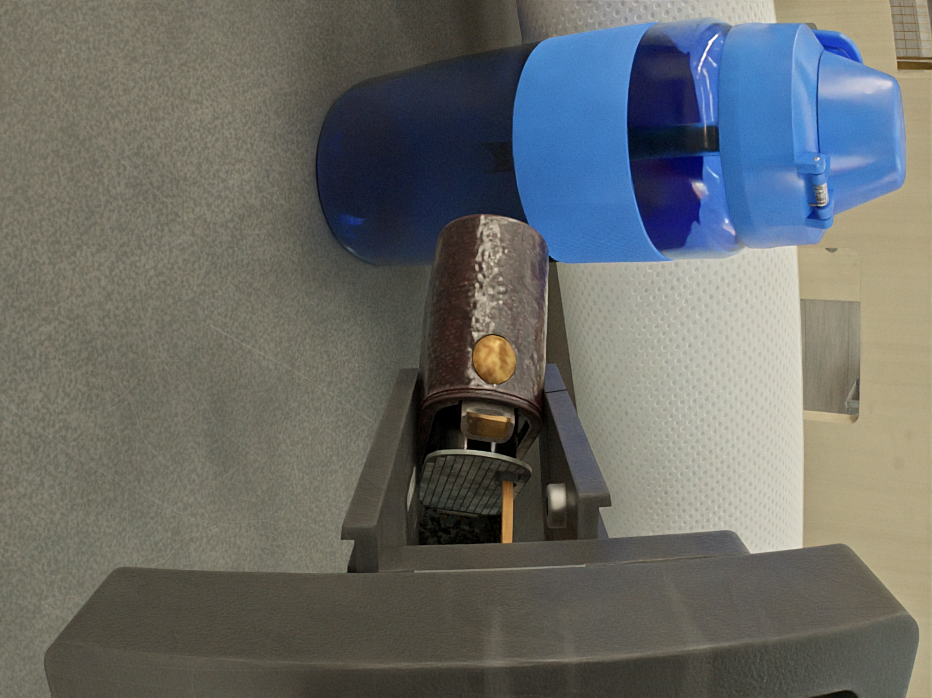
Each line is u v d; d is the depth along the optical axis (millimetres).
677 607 78
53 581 245
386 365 380
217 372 301
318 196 339
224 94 295
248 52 303
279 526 330
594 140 244
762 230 231
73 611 251
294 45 322
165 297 280
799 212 218
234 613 80
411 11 379
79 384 253
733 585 81
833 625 71
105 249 259
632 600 80
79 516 254
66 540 249
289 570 336
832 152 210
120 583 85
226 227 301
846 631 70
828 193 216
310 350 340
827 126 208
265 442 323
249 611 80
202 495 298
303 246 334
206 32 285
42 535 242
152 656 72
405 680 71
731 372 366
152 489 279
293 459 335
